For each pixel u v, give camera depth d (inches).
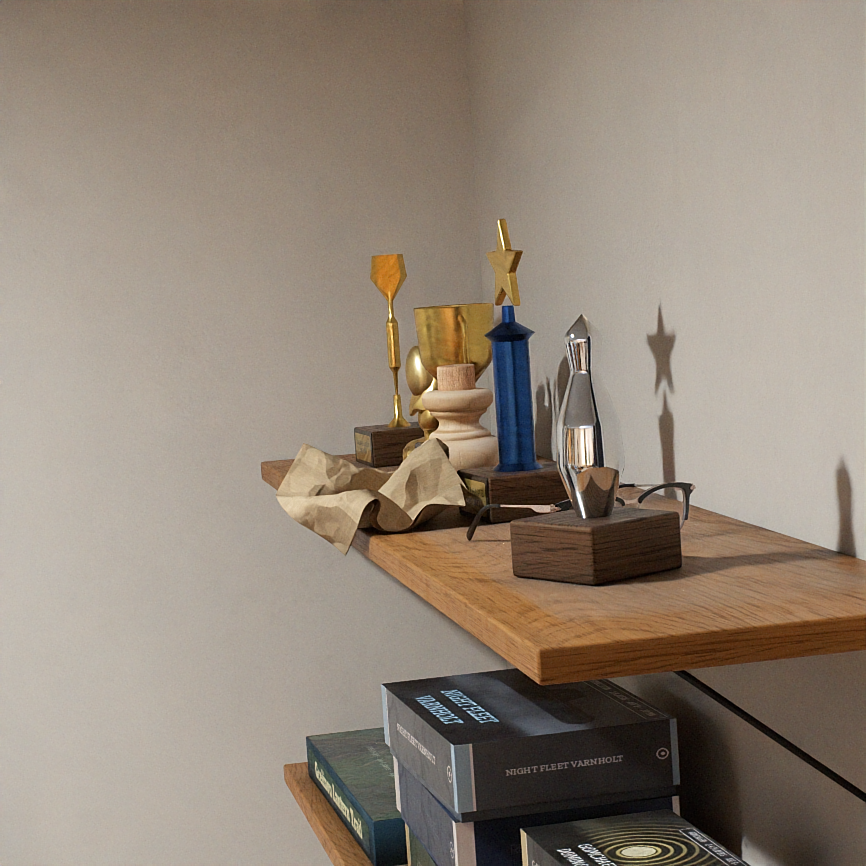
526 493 70.14
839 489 59.15
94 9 96.00
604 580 56.00
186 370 97.98
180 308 97.72
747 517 66.77
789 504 63.06
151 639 98.54
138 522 98.03
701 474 70.87
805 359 60.84
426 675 101.29
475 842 67.84
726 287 66.91
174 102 97.01
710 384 69.20
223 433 98.53
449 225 99.98
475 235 100.26
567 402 57.37
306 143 98.35
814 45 58.25
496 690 75.08
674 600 53.01
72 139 96.21
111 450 97.55
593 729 68.24
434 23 99.15
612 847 60.95
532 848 62.43
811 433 60.86
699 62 67.64
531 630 50.21
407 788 75.78
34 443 96.83
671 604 52.46
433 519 72.28
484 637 53.16
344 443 99.71
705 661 48.67
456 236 100.08
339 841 85.13
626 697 72.49
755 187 63.64
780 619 49.46
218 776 99.62
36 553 97.20
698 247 69.24
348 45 98.42
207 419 98.34
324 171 98.61
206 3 96.98
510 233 94.13
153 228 97.22
